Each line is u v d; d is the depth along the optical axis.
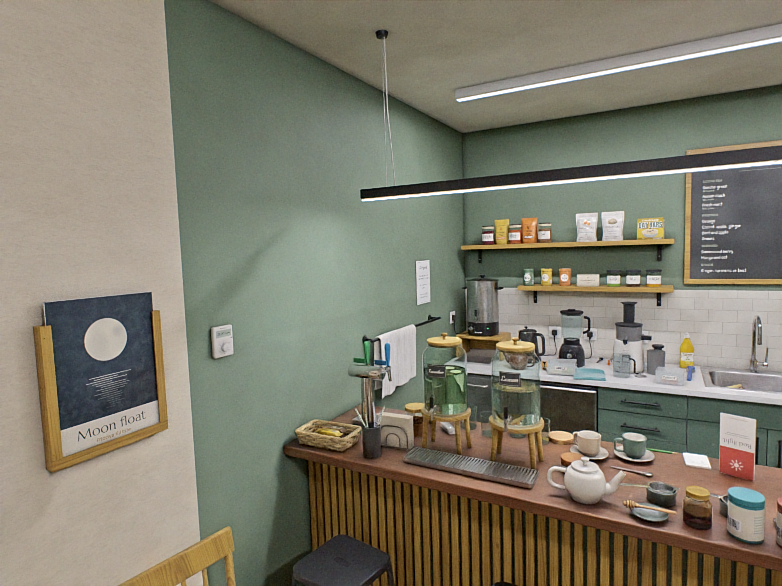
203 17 1.659
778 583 1.348
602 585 1.582
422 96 2.822
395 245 2.860
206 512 1.696
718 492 1.543
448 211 3.552
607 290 3.168
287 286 2.045
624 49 2.226
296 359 2.101
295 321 2.092
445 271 3.518
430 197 3.278
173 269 1.570
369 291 2.615
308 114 2.151
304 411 2.153
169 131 1.551
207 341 1.690
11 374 1.183
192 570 1.430
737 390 2.598
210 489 1.709
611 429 2.881
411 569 1.941
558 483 1.634
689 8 1.850
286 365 2.046
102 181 1.368
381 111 2.701
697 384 2.728
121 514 1.429
